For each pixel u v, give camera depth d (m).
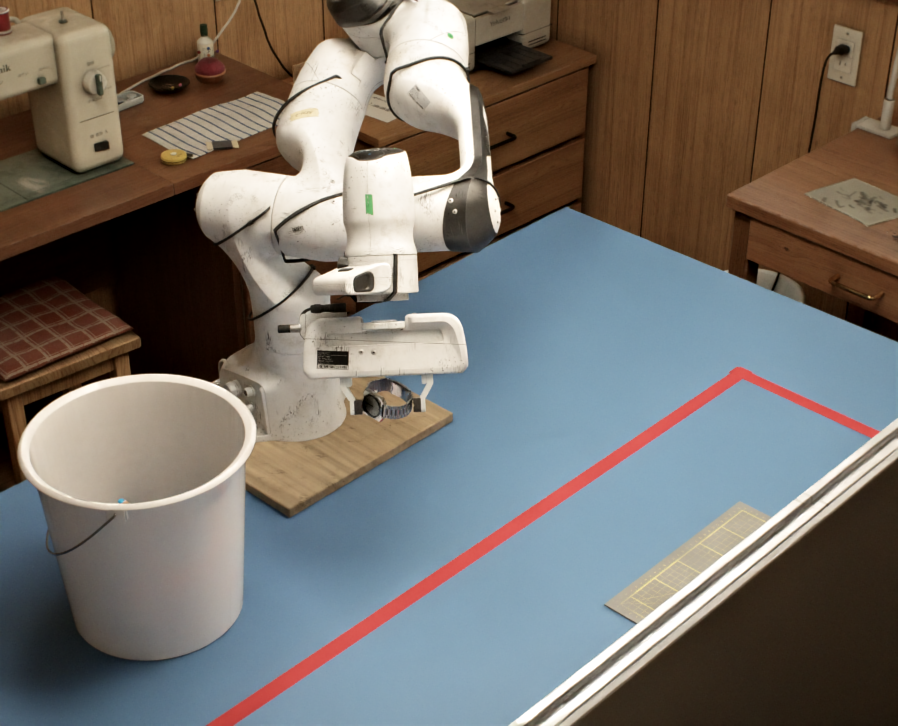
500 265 2.801
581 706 0.885
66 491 1.999
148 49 3.555
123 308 3.725
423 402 1.949
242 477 1.910
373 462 2.283
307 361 1.937
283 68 3.778
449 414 2.380
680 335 2.605
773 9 3.583
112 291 3.753
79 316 3.262
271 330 2.240
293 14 3.814
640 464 2.302
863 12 3.418
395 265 1.905
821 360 2.542
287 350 2.251
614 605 2.038
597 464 2.302
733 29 3.684
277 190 2.152
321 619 2.017
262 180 2.167
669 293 2.721
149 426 2.038
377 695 1.904
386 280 1.903
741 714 1.051
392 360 1.937
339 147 2.205
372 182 1.901
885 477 1.080
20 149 3.204
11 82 2.931
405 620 2.017
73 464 2.002
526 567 2.106
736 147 3.811
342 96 2.236
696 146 3.900
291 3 3.796
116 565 1.853
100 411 2.005
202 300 3.446
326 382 2.307
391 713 1.879
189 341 3.557
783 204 3.064
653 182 4.049
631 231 4.172
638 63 3.933
